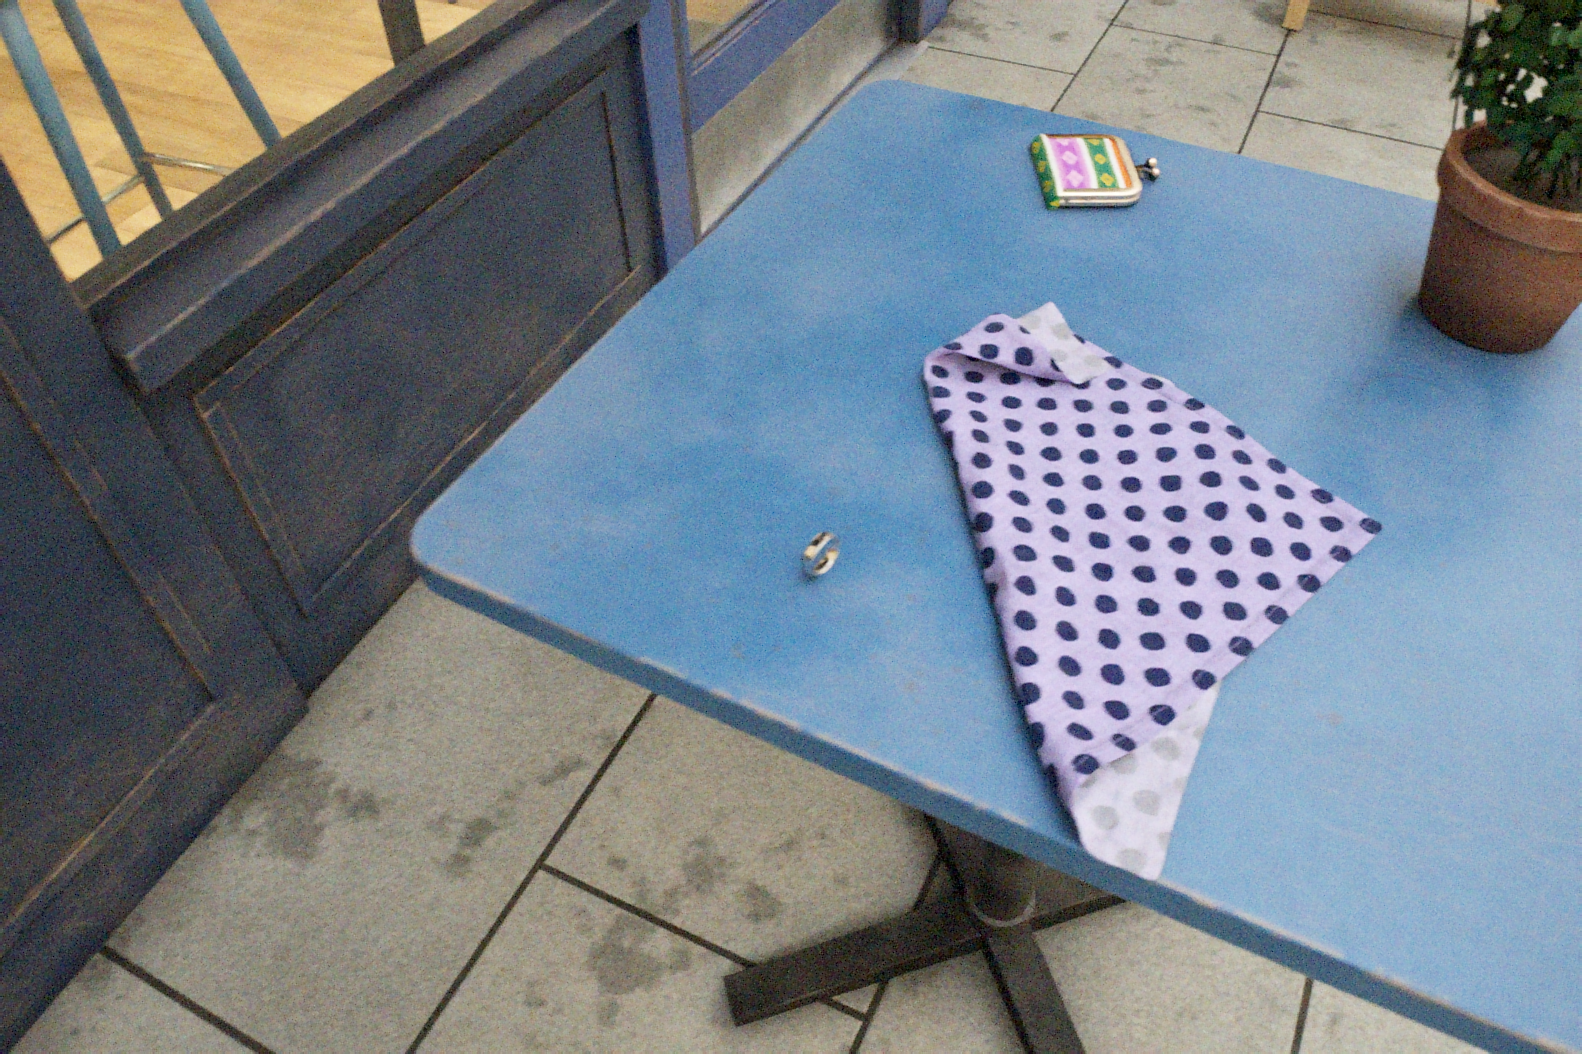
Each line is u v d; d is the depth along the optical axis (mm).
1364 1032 1123
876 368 687
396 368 1411
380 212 1241
